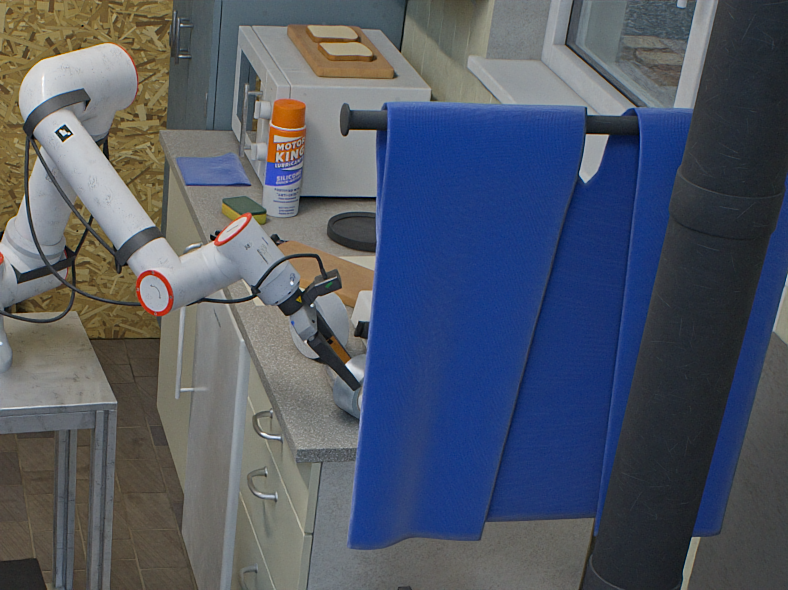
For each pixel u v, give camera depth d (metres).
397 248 2.122
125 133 4.827
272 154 3.695
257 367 3.163
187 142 4.126
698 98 1.748
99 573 3.331
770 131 1.713
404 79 3.809
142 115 4.808
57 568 3.725
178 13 4.549
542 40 3.634
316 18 4.126
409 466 2.300
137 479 4.476
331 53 3.807
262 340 3.222
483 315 2.199
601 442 2.427
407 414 2.249
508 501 2.454
